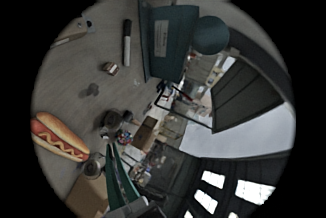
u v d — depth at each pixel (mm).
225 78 1914
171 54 177
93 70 83
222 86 2033
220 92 2067
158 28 110
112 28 55
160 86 450
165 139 7354
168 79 271
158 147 6540
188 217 1867
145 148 1753
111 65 98
